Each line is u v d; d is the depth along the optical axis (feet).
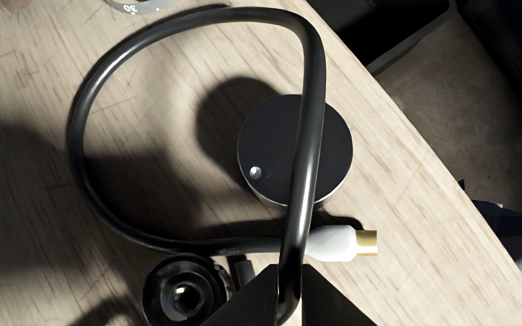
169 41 0.660
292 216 0.375
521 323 0.523
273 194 0.509
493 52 3.455
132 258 0.587
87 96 0.627
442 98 3.394
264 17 0.559
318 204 0.525
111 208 0.606
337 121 0.523
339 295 0.361
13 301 0.584
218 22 0.618
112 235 0.597
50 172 0.626
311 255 0.541
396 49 2.745
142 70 0.652
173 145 0.620
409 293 0.548
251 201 0.593
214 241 0.560
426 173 0.583
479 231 0.558
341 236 0.536
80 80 0.658
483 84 3.395
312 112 0.381
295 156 0.377
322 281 0.390
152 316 0.487
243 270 0.551
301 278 0.427
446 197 0.573
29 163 0.633
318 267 0.566
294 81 0.628
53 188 0.620
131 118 0.635
